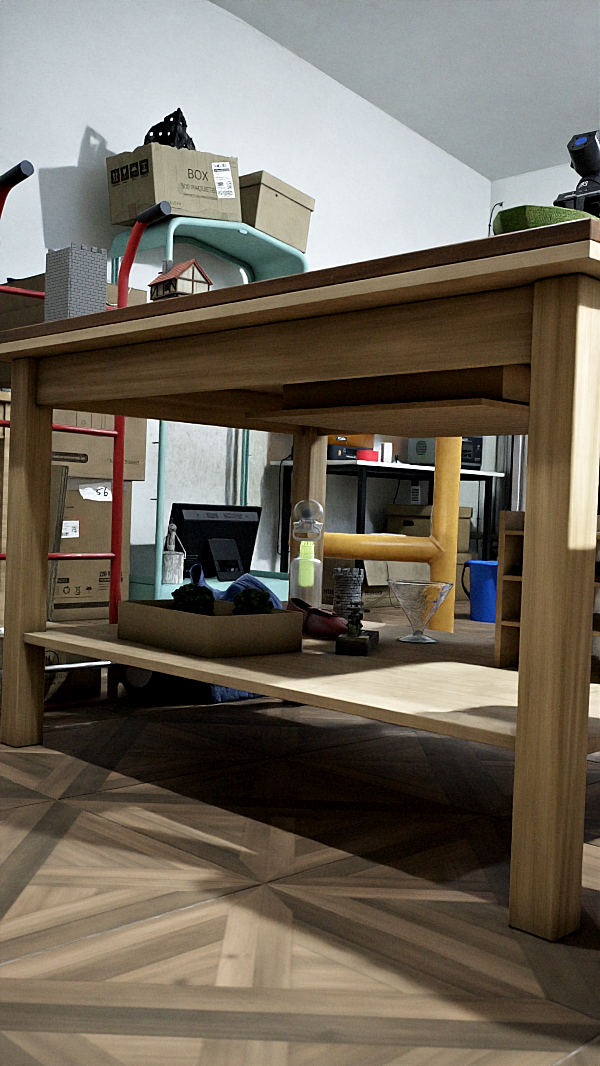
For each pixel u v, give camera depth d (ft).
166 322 5.196
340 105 18.855
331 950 3.675
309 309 4.632
